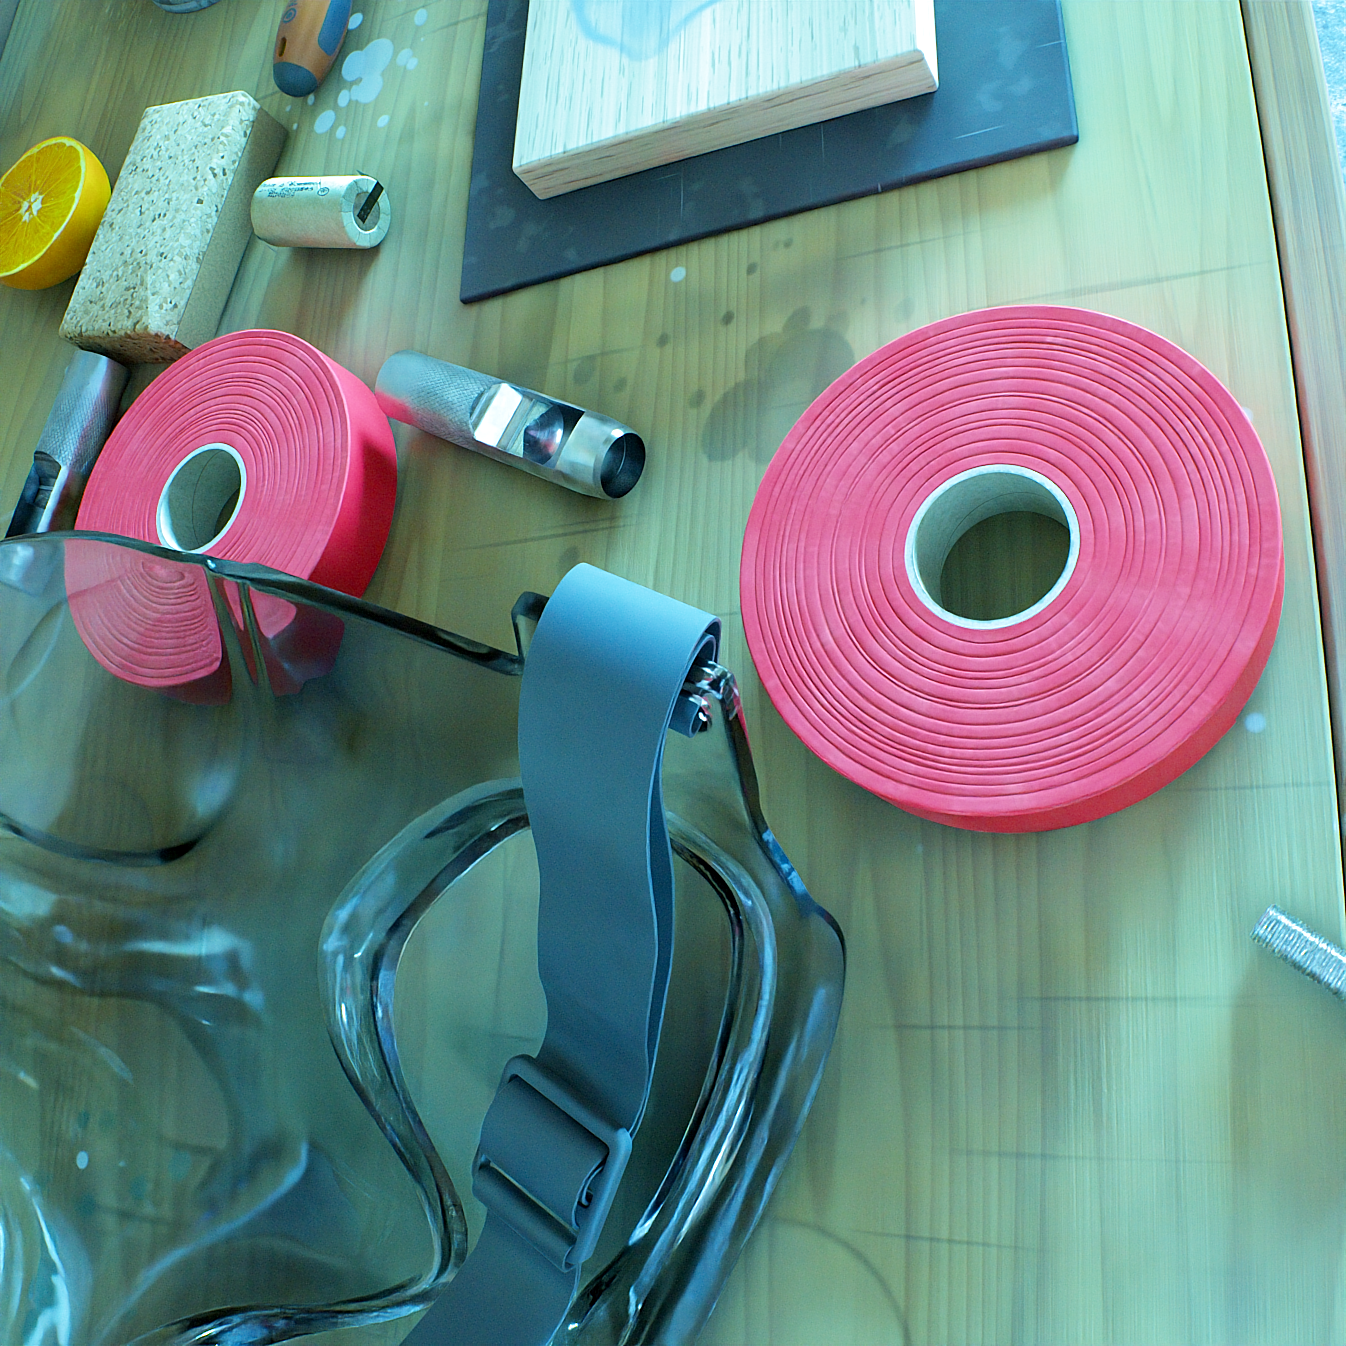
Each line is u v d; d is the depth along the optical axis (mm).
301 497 411
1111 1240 276
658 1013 252
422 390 402
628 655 218
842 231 381
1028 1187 287
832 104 382
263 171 503
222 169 486
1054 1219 282
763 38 385
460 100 473
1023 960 301
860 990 316
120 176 510
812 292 379
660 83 399
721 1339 307
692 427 384
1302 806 284
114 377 498
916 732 300
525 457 393
